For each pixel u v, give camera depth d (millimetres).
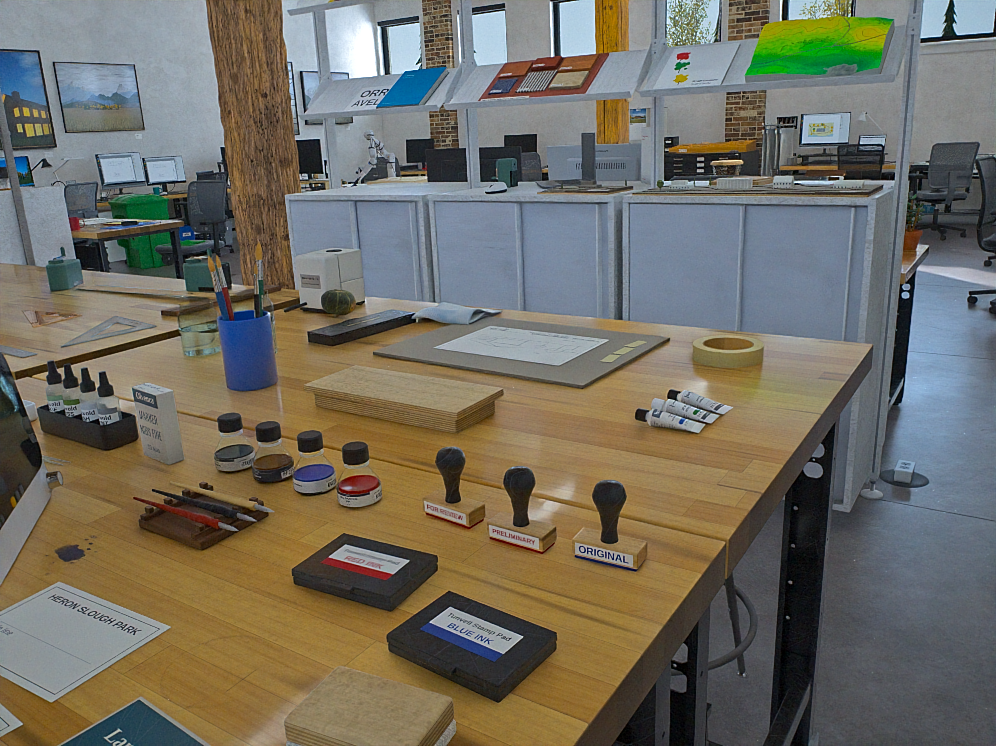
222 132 11563
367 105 3556
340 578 676
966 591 2333
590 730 522
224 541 781
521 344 1416
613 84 2936
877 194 2470
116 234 6094
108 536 801
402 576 675
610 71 3004
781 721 1384
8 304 2071
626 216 2820
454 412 1011
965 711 1865
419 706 502
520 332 1499
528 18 12267
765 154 10361
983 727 1812
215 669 591
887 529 2706
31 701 563
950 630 2161
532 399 1150
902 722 1842
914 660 2050
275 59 4072
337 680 529
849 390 1196
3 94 9019
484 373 1283
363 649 606
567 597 662
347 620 644
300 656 601
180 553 762
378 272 3556
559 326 1535
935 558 2515
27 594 702
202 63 11150
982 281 6525
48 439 1080
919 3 2454
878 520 2769
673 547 731
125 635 635
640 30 11388
